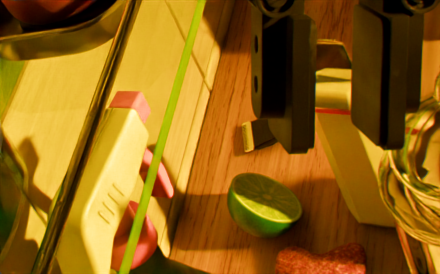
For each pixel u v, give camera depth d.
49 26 0.539
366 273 0.733
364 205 0.737
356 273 0.725
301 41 0.318
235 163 0.852
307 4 0.955
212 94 0.920
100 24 0.498
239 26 0.970
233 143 0.869
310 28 0.317
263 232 0.764
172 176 0.837
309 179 0.811
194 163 0.870
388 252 0.738
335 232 0.767
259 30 0.329
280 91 0.329
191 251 0.806
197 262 0.796
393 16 0.318
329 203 0.788
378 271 0.730
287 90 0.327
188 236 0.818
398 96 0.323
